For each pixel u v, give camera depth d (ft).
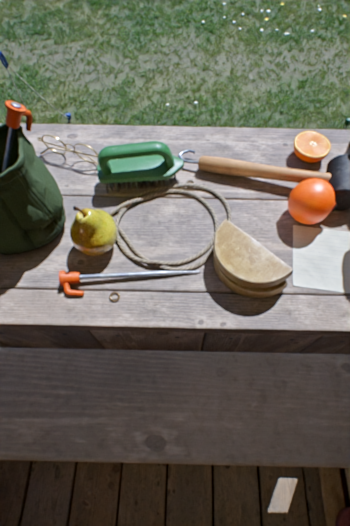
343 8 7.558
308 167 2.195
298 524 3.367
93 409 0.957
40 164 1.712
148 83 6.359
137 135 2.316
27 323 1.711
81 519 3.373
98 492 3.476
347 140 2.306
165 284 1.811
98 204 2.049
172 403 0.966
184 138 2.306
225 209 2.039
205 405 0.964
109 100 6.125
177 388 0.984
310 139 2.166
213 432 0.933
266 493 3.481
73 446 0.915
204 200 2.041
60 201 1.827
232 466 3.588
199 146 2.273
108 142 2.284
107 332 1.823
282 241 1.939
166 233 1.958
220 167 2.076
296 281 1.822
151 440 0.923
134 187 2.110
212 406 0.963
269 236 1.954
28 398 0.969
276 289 1.701
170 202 2.060
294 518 3.389
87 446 0.915
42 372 1.002
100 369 1.007
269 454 0.909
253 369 1.009
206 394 0.977
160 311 1.743
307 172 2.005
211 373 1.003
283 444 0.920
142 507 3.421
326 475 3.345
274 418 0.949
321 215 1.822
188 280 1.823
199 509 3.417
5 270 1.843
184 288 1.801
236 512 3.407
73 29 7.182
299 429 0.937
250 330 1.725
